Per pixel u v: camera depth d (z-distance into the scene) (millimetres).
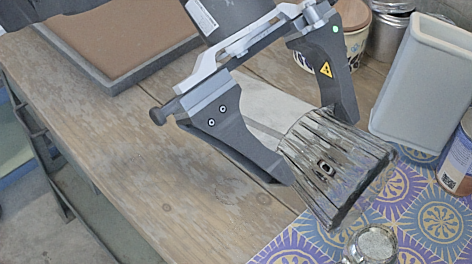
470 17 792
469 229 585
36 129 1323
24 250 1476
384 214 608
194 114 291
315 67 365
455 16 794
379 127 611
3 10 334
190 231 593
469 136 552
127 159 674
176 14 923
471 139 550
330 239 583
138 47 848
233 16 297
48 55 846
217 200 627
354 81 795
